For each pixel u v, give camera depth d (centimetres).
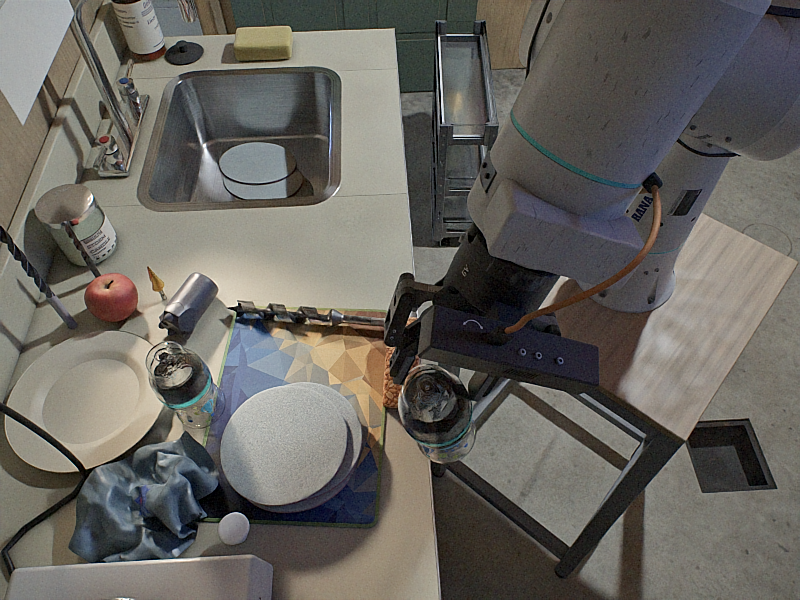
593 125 35.4
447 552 156.8
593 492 165.3
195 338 87.5
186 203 102.5
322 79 123.7
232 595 62.6
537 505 163.4
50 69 101.7
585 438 174.1
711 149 73.3
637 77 33.4
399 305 48.3
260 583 64.9
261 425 76.7
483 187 42.0
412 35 243.2
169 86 120.6
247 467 73.6
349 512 73.2
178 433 79.3
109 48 119.8
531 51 43.0
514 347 41.9
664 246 87.7
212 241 97.9
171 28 265.9
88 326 88.8
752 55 41.4
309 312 86.6
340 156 108.8
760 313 97.3
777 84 42.0
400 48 246.7
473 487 153.7
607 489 165.7
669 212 82.2
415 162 239.2
